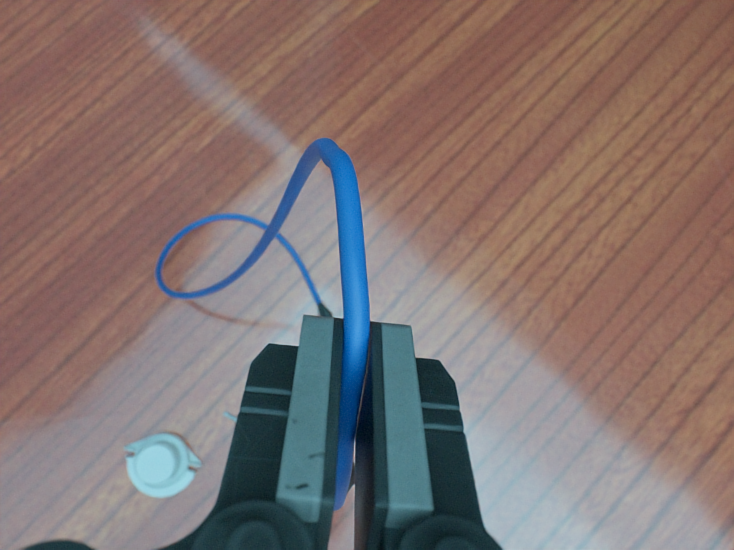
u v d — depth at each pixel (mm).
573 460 442
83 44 483
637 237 479
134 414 430
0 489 415
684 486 443
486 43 504
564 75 503
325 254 461
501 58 503
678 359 461
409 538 61
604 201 483
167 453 404
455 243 469
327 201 469
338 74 491
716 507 441
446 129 487
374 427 75
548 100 497
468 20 508
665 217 483
